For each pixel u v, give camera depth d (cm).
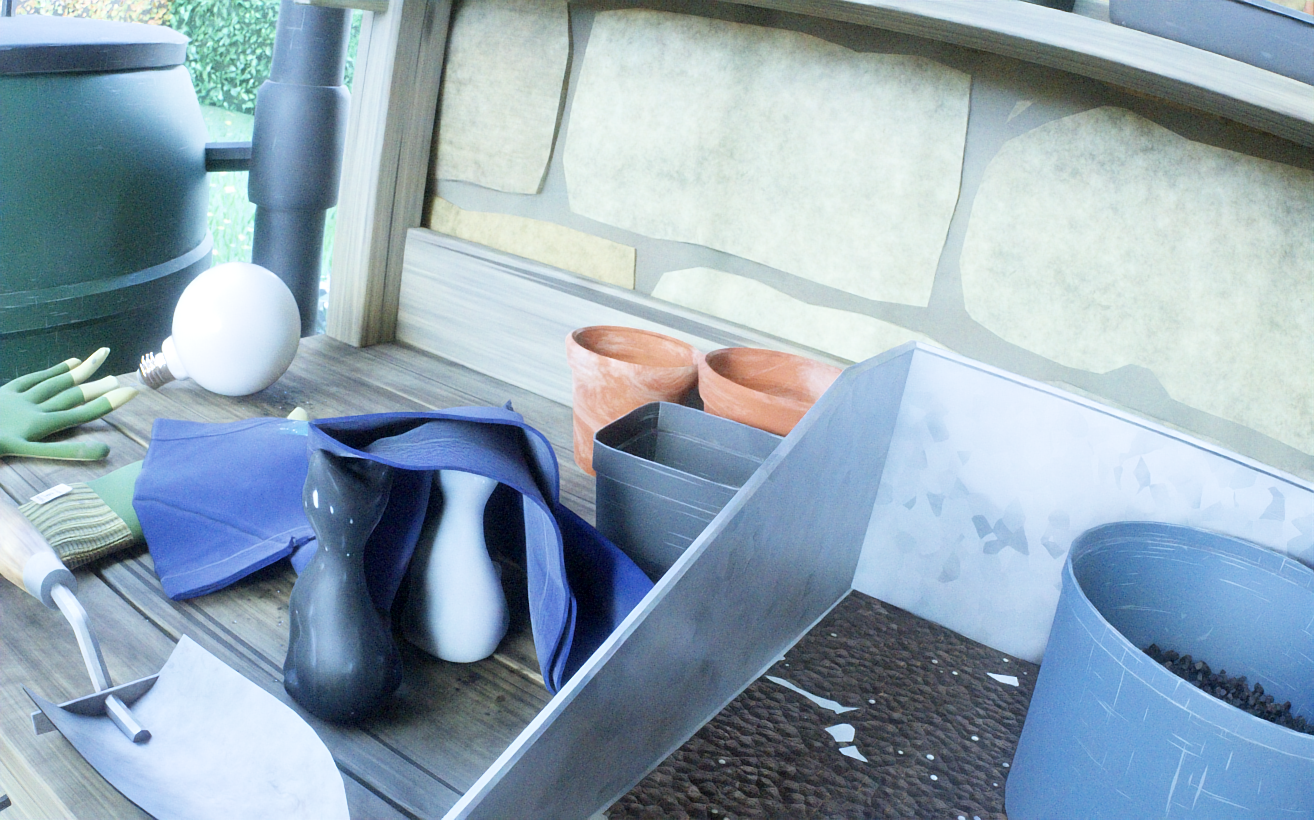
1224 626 45.7
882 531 58.3
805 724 46.4
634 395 66.2
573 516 49.6
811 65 69.0
